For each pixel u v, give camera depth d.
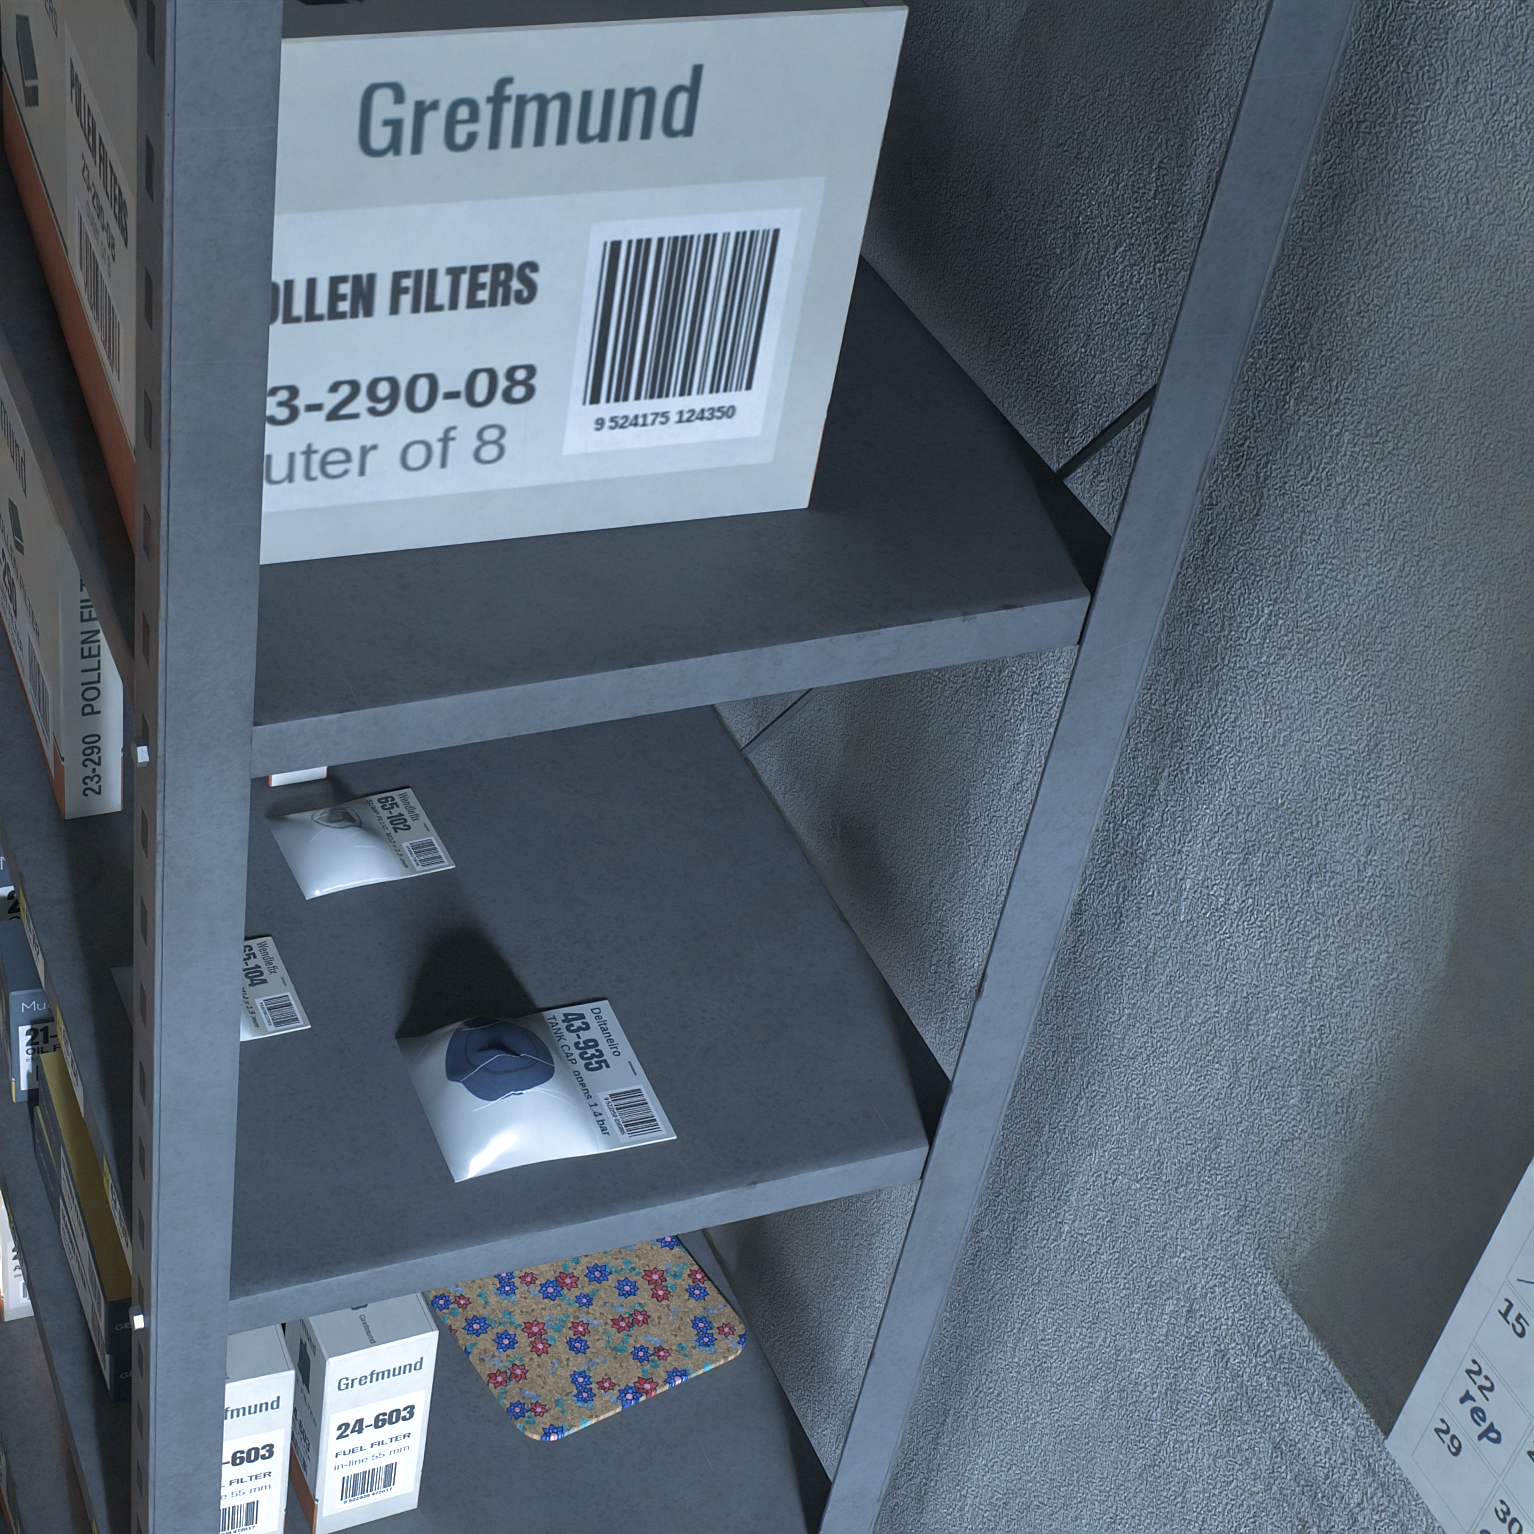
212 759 1.019
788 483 1.153
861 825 1.533
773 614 1.103
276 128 0.853
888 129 1.379
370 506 1.099
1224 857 1.186
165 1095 1.133
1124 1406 1.344
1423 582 1.028
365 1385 1.488
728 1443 1.643
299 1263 1.268
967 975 1.436
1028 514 1.175
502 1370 1.669
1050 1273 1.397
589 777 1.565
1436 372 1.003
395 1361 1.484
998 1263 1.452
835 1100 1.376
